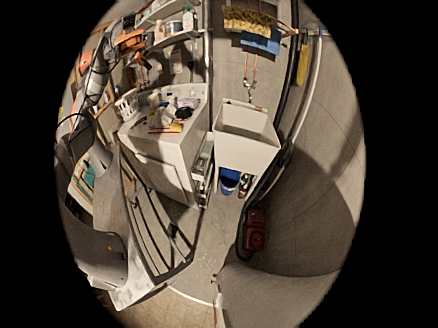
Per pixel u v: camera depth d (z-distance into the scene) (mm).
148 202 1192
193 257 845
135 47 119
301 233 347
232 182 1369
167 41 546
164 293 530
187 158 616
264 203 1105
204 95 795
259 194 1082
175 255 839
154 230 978
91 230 91
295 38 248
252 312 100
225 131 1151
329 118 196
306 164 445
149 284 163
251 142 614
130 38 85
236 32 508
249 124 1002
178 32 439
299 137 550
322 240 149
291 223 491
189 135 589
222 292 356
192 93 791
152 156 655
